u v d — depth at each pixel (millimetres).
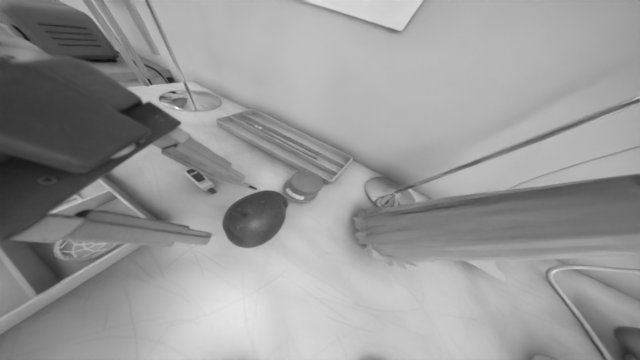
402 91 207
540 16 124
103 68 395
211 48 326
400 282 188
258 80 323
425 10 150
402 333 155
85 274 127
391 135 259
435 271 207
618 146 149
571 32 122
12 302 118
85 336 116
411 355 145
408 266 204
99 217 69
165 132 90
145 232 81
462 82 172
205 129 312
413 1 148
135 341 119
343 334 146
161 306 134
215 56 336
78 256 143
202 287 148
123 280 140
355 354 138
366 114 256
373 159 316
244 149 295
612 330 201
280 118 373
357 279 180
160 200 196
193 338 126
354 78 226
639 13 105
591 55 124
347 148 331
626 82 125
